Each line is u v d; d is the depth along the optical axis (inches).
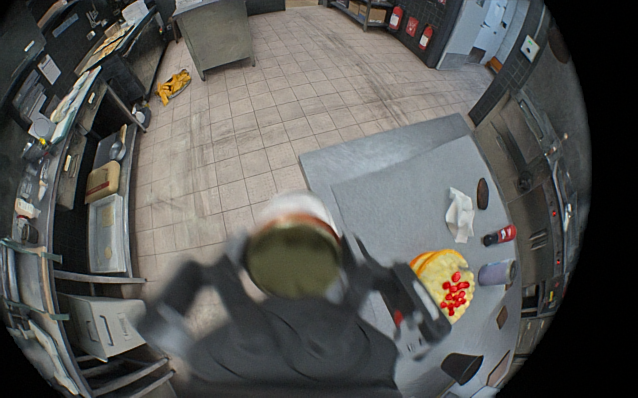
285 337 2.16
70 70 41.80
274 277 4.72
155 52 83.68
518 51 20.06
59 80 36.14
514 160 28.71
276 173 57.50
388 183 16.92
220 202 54.77
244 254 5.05
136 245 49.60
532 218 19.83
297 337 2.15
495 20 42.52
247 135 64.38
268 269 4.71
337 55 83.01
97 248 40.92
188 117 70.96
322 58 82.04
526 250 20.11
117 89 59.74
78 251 38.00
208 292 43.42
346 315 2.26
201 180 58.28
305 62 80.97
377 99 68.44
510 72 29.54
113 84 56.76
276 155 60.17
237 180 57.47
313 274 4.55
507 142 30.82
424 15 62.38
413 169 17.29
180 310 2.87
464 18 44.01
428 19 61.50
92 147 58.41
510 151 30.06
